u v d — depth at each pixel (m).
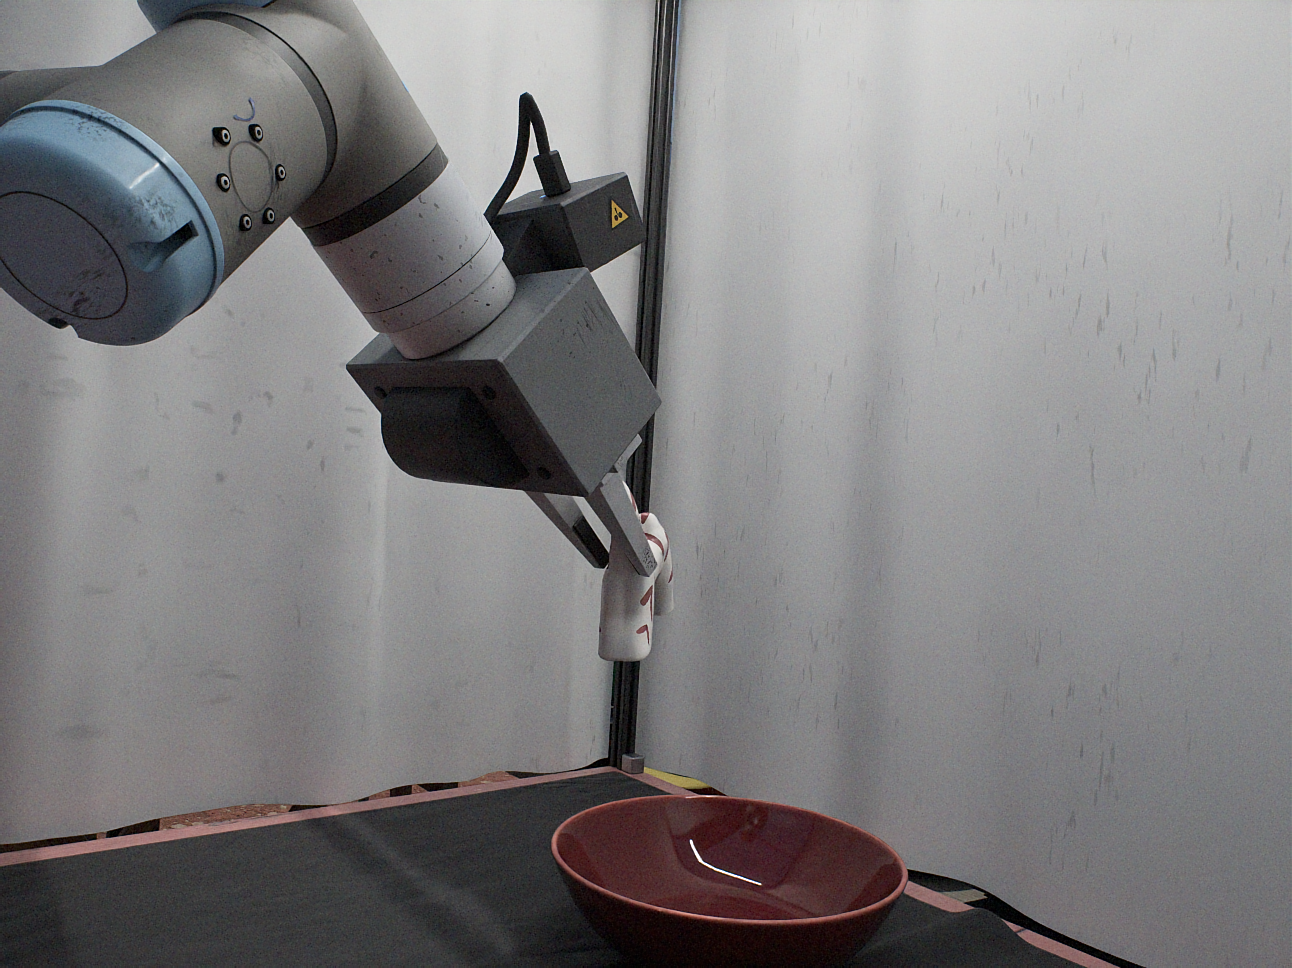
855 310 0.906
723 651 1.004
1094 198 0.709
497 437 0.388
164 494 0.815
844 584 0.898
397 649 0.941
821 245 0.930
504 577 1.019
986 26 0.805
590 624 1.068
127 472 0.791
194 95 0.264
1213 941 0.618
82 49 0.763
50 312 0.263
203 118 0.263
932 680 0.800
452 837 0.809
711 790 1.337
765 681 0.939
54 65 0.752
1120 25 0.701
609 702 1.104
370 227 0.346
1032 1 0.774
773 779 0.925
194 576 0.835
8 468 0.739
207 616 0.841
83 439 0.767
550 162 0.415
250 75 0.283
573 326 0.378
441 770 0.966
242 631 0.858
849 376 0.907
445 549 0.964
